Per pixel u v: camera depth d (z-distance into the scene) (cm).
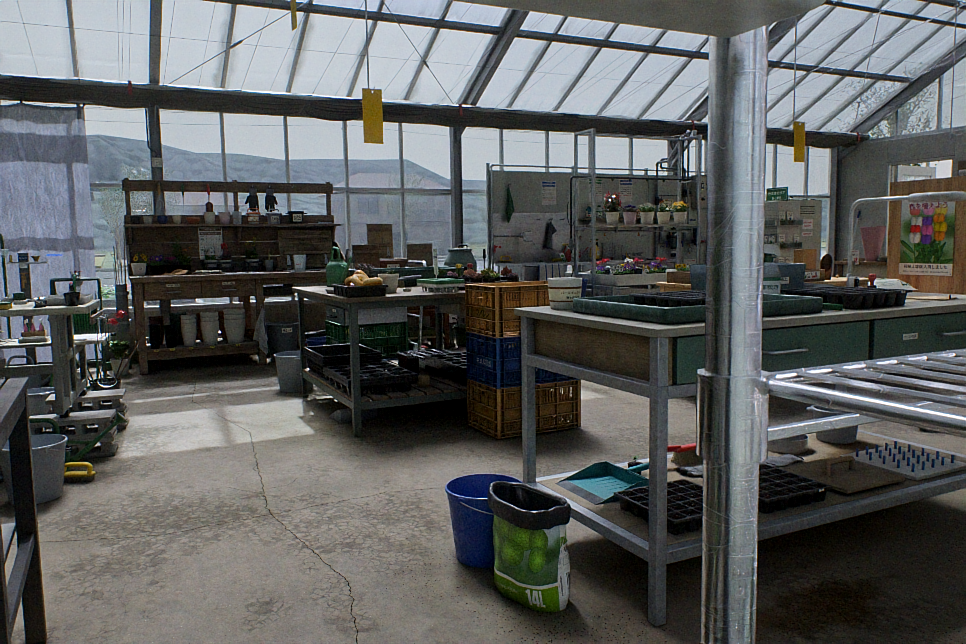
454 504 239.3
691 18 26.7
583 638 195.2
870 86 962.9
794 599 213.9
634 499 227.6
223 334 675.7
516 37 715.8
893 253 602.1
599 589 222.5
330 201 751.0
